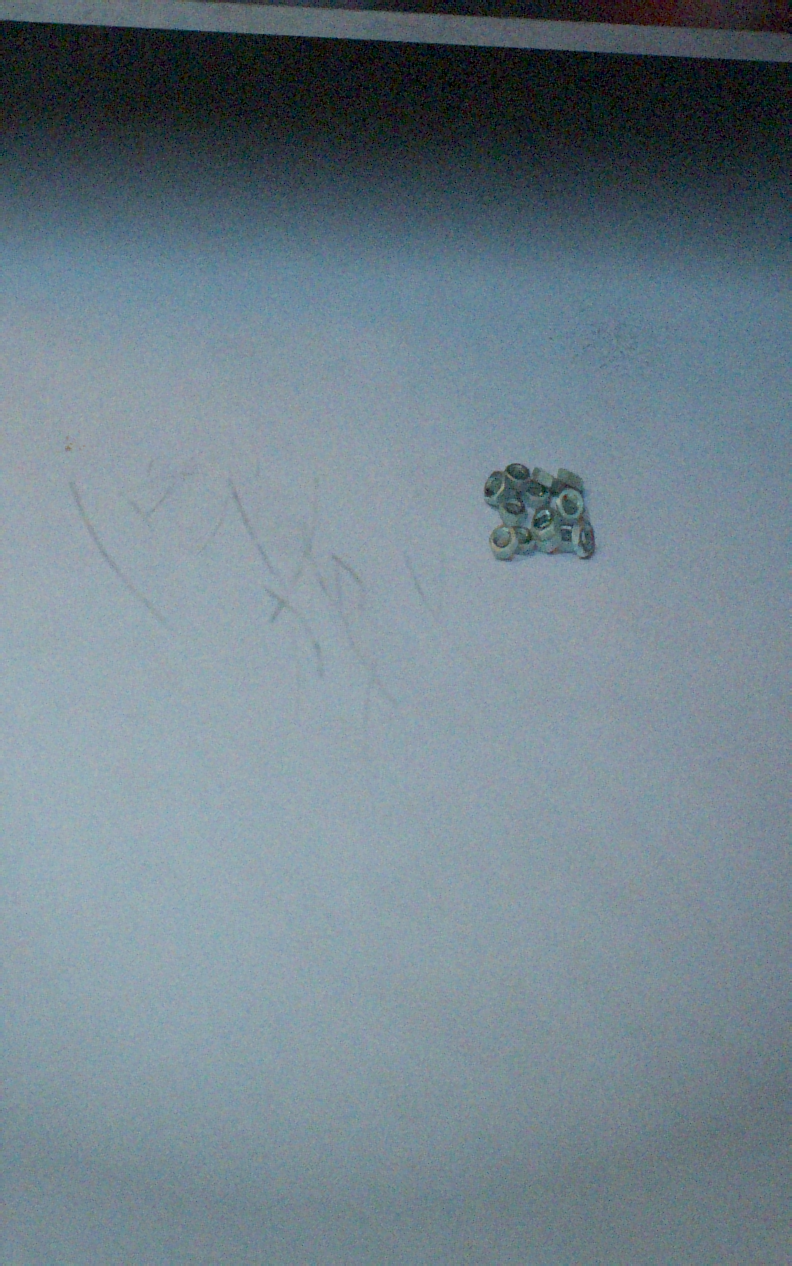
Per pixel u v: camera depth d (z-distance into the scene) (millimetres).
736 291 3423
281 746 2807
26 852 2672
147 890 2657
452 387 3231
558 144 3596
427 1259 2409
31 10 3156
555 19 3237
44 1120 2462
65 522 2997
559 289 3384
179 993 2576
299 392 3192
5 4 3150
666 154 3609
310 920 2655
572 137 3611
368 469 3114
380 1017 2584
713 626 3003
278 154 3508
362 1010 2588
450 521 3070
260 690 2857
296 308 3298
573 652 2950
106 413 3127
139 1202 2415
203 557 2984
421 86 3651
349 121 3576
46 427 3099
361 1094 2521
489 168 3541
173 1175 2438
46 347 3195
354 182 3486
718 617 3014
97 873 2664
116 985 2574
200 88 3588
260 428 3141
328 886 2687
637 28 3251
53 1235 2382
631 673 2938
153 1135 2464
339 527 3042
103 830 2702
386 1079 2536
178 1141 2463
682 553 3078
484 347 3289
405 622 2951
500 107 3639
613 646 2963
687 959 2676
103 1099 2485
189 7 3177
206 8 3180
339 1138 2485
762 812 2821
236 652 2891
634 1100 2552
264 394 3182
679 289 3412
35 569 2941
